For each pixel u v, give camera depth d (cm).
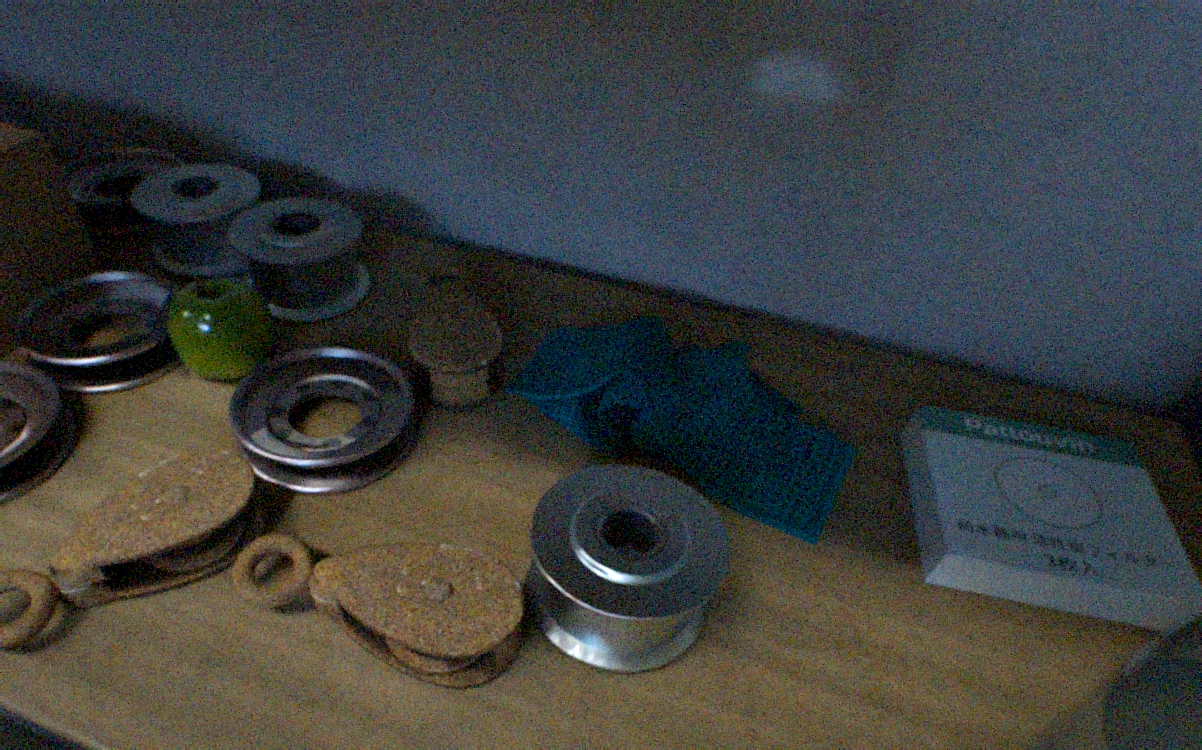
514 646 39.5
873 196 58.5
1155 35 46.0
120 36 74.1
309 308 61.3
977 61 50.2
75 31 75.7
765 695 40.1
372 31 64.2
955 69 50.9
